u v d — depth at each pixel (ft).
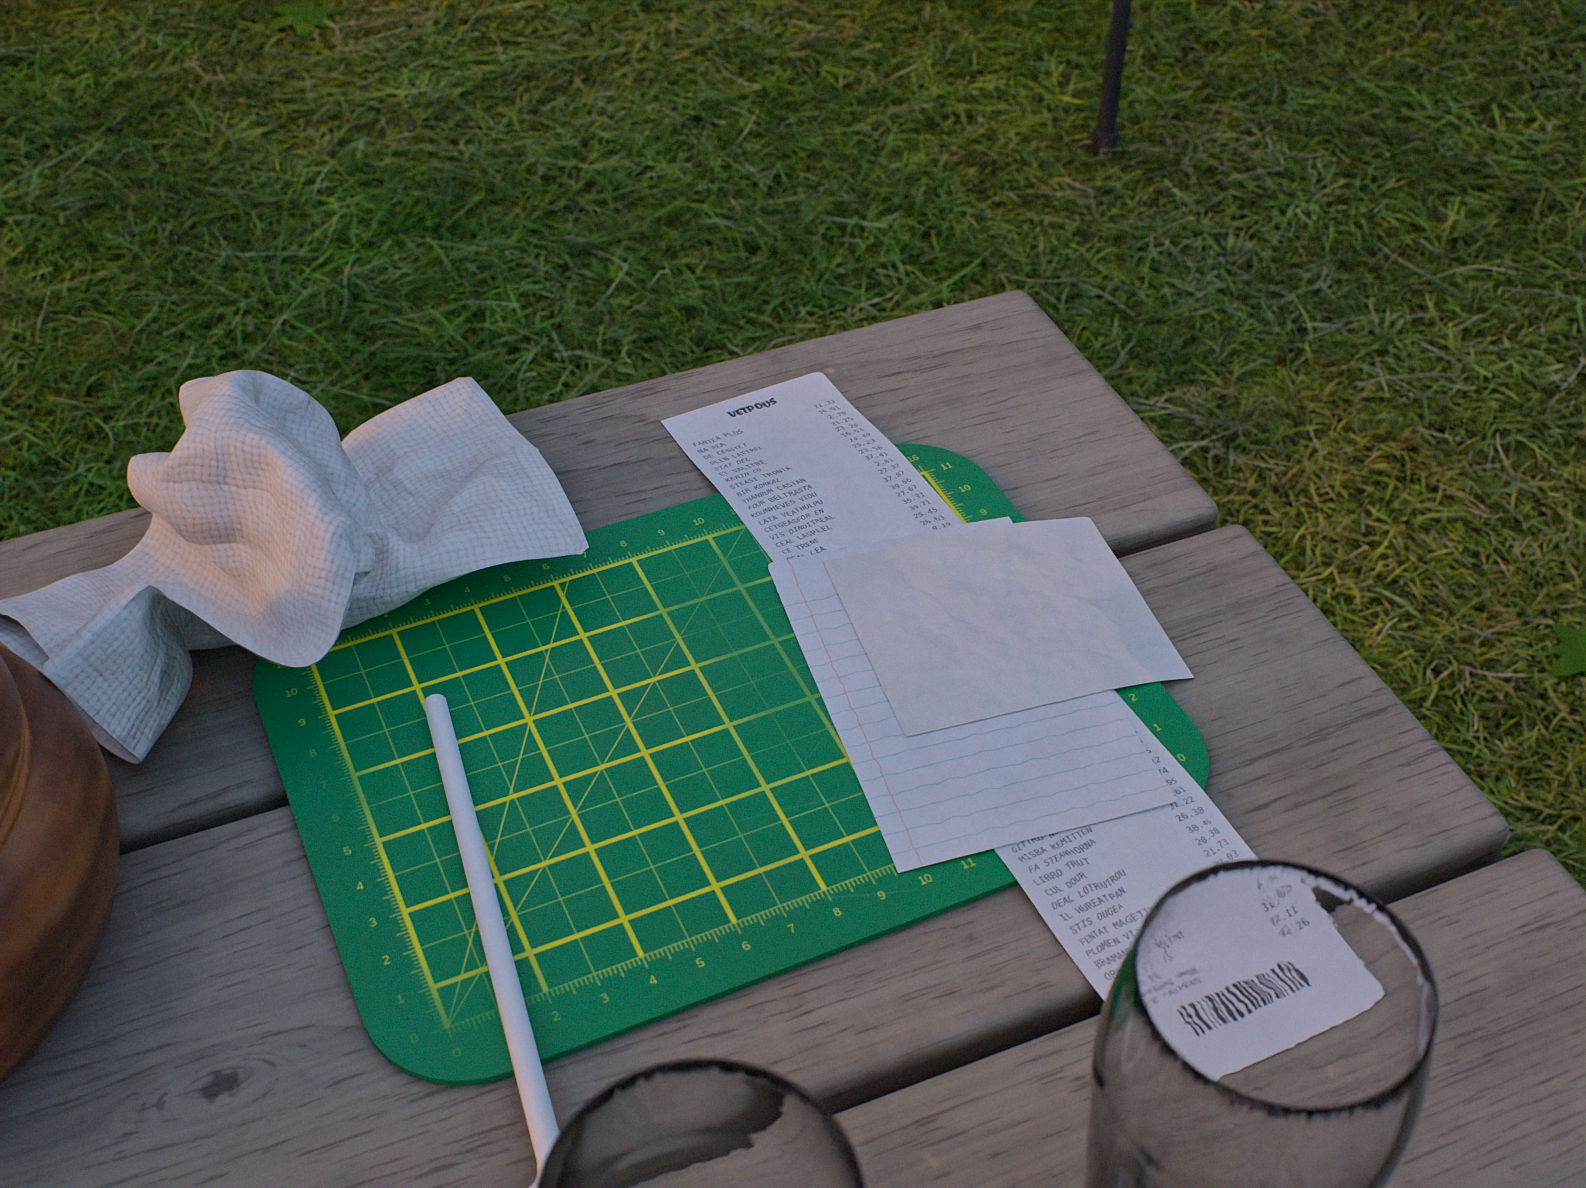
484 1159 1.379
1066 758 1.655
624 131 7.281
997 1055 1.449
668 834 1.597
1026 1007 1.483
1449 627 5.244
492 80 7.614
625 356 6.160
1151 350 6.233
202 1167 1.373
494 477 1.827
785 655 1.755
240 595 1.788
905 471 1.951
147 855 1.589
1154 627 1.790
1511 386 6.034
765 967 1.496
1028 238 6.725
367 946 1.510
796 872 1.567
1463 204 6.923
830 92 7.510
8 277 6.537
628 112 7.393
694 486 1.952
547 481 1.831
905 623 1.778
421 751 1.666
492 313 6.326
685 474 1.966
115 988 1.489
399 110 7.428
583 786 1.636
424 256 6.599
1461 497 5.678
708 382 2.084
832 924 1.527
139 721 1.608
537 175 6.965
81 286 6.490
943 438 2.011
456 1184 1.364
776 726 1.689
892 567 1.837
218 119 7.370
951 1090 1.422
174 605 1.653
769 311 6.397
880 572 1.831
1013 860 1.573
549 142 7.152
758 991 1.489
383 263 6.619
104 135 7.299
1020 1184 1.364
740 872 1.567
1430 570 5.423
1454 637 5.191
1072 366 2.107
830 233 6.720
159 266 6.610
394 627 1.783
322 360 6.153
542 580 1.831
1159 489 1.949
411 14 7.961
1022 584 1.819
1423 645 5.145
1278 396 6.049
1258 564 1.861
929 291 6.458
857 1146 1.387
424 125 7.343
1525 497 5.678
